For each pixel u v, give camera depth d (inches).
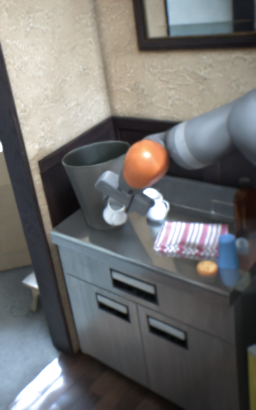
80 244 74.19
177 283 62.40
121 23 80.15
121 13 79.31
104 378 88.51
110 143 75.96
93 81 85.76
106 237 73.26
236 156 75.06
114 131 91.25
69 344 93.49
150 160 55.58
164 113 81.69
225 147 49.40
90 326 84.02
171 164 84.96
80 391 87.25
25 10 72.78
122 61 83.35
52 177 82.40
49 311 93.26
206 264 61.77
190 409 73.46
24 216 84.86
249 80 68.68
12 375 94.34
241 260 61.49
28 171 78.29
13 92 73.88
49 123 80.16
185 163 51.88
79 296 82.40
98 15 82.83
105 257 71.05
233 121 44.38
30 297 113.99
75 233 76.30
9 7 70.69
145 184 58.41
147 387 79.38
